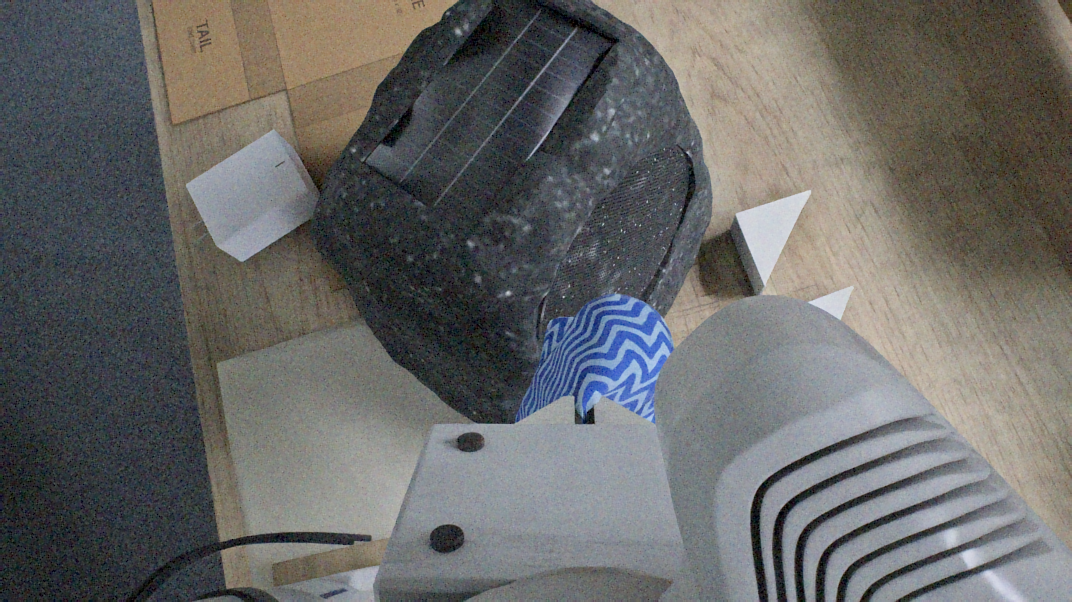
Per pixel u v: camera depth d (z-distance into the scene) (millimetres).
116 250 1597
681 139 392
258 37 635
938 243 531
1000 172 541
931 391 503
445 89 352
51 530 1438
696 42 596
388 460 525
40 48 1770
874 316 521
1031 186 536
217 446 540
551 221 327
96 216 1625
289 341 558
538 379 298
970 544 74
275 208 546
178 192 603
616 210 370
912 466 71
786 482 71
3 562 1430
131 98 1704
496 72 350
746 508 73
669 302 510
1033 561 76
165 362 1513
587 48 345
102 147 1674
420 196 335
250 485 530
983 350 507
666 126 367
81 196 1644
